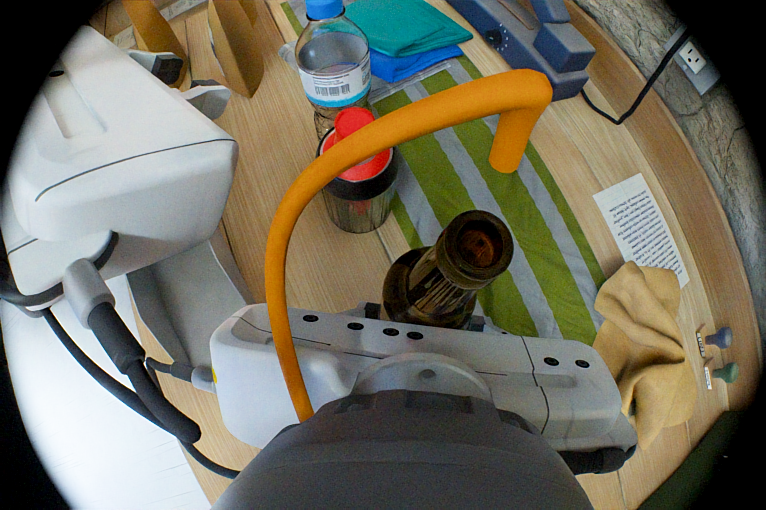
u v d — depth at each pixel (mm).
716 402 334
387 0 439
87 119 70
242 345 131
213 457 304
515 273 361
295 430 74
